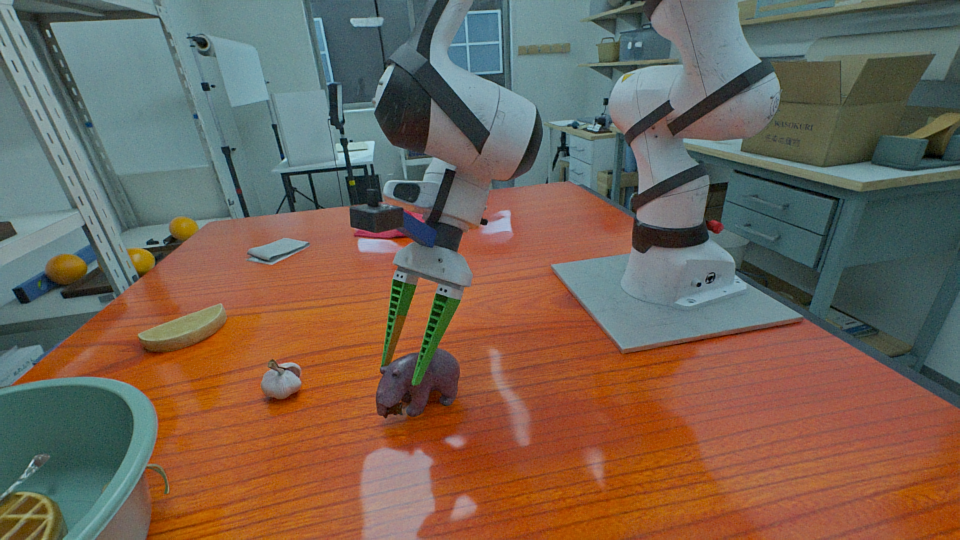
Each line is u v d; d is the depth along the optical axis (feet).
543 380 2.011
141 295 3.113
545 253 3.355
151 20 7.873
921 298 5.140
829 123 4.016
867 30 5.288
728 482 1.477
